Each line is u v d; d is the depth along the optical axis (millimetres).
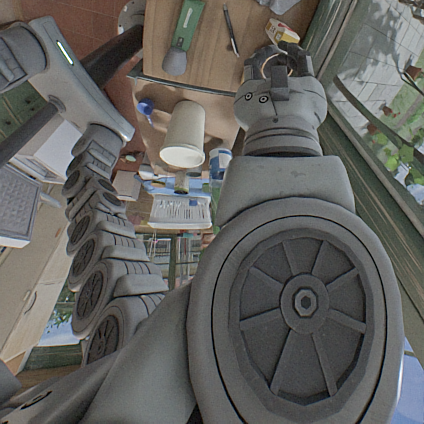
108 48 511
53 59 206
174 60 291
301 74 163
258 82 143
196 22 300
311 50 364
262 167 62
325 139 284
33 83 183
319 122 122
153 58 319
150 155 465
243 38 376
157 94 376
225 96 451
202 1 310
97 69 406
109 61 486
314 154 80
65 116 265
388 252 86
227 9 331
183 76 364
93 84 332
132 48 682
